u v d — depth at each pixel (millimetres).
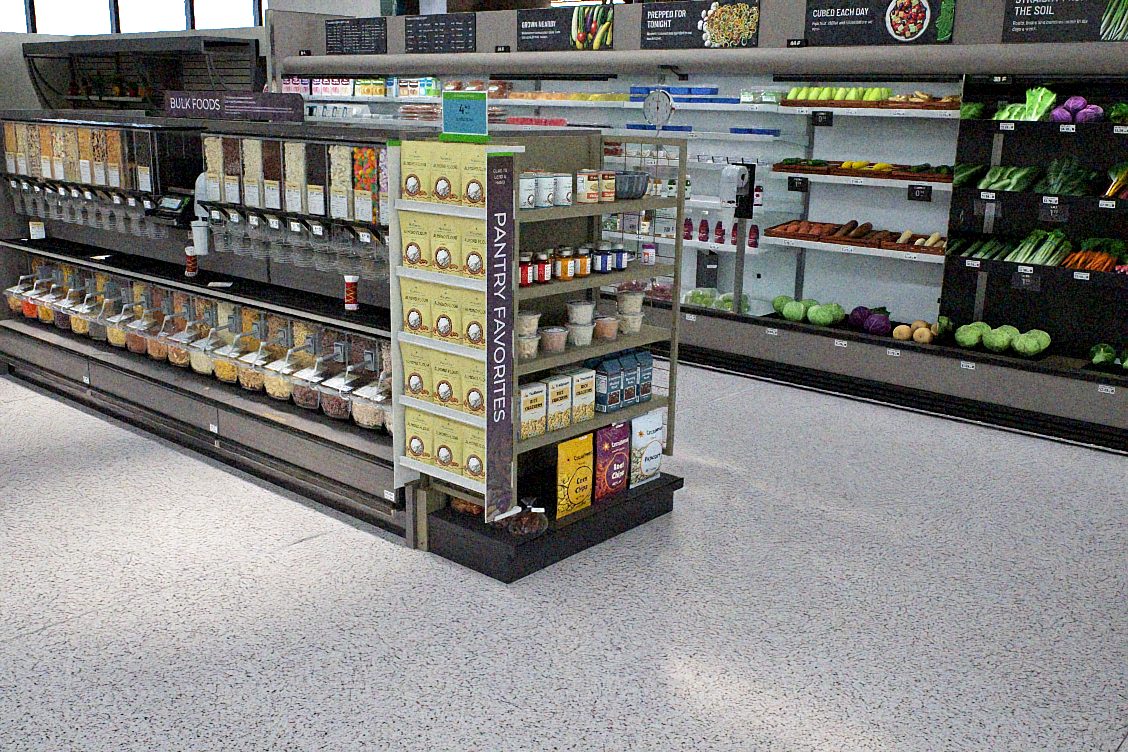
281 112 5030
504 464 3681
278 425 4516
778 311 6979
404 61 8527
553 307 4427
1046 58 5422
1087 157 6019
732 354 6814
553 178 3697
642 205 4055
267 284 4935
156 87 11892
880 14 6218
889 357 6136
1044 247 5844
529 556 3890
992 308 6510
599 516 4090
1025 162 6240
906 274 6830
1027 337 5961
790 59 6343
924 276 6754
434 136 3823
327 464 4341
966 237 6217
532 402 3813
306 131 4907
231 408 4740
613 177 3929
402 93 9026
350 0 10123
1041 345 6056
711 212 7707
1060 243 6132
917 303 6815
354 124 10140
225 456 4999
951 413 5924
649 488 4359
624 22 7414
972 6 5884
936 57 5783
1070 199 5650
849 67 6126
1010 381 5709
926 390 6025
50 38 13576
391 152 3678
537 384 3844
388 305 4384
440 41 8603
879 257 6929
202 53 10707
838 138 6974
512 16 8072
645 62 7020
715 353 6881
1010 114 5967
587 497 4110
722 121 7519
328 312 4404
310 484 4425
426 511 4044
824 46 6486
